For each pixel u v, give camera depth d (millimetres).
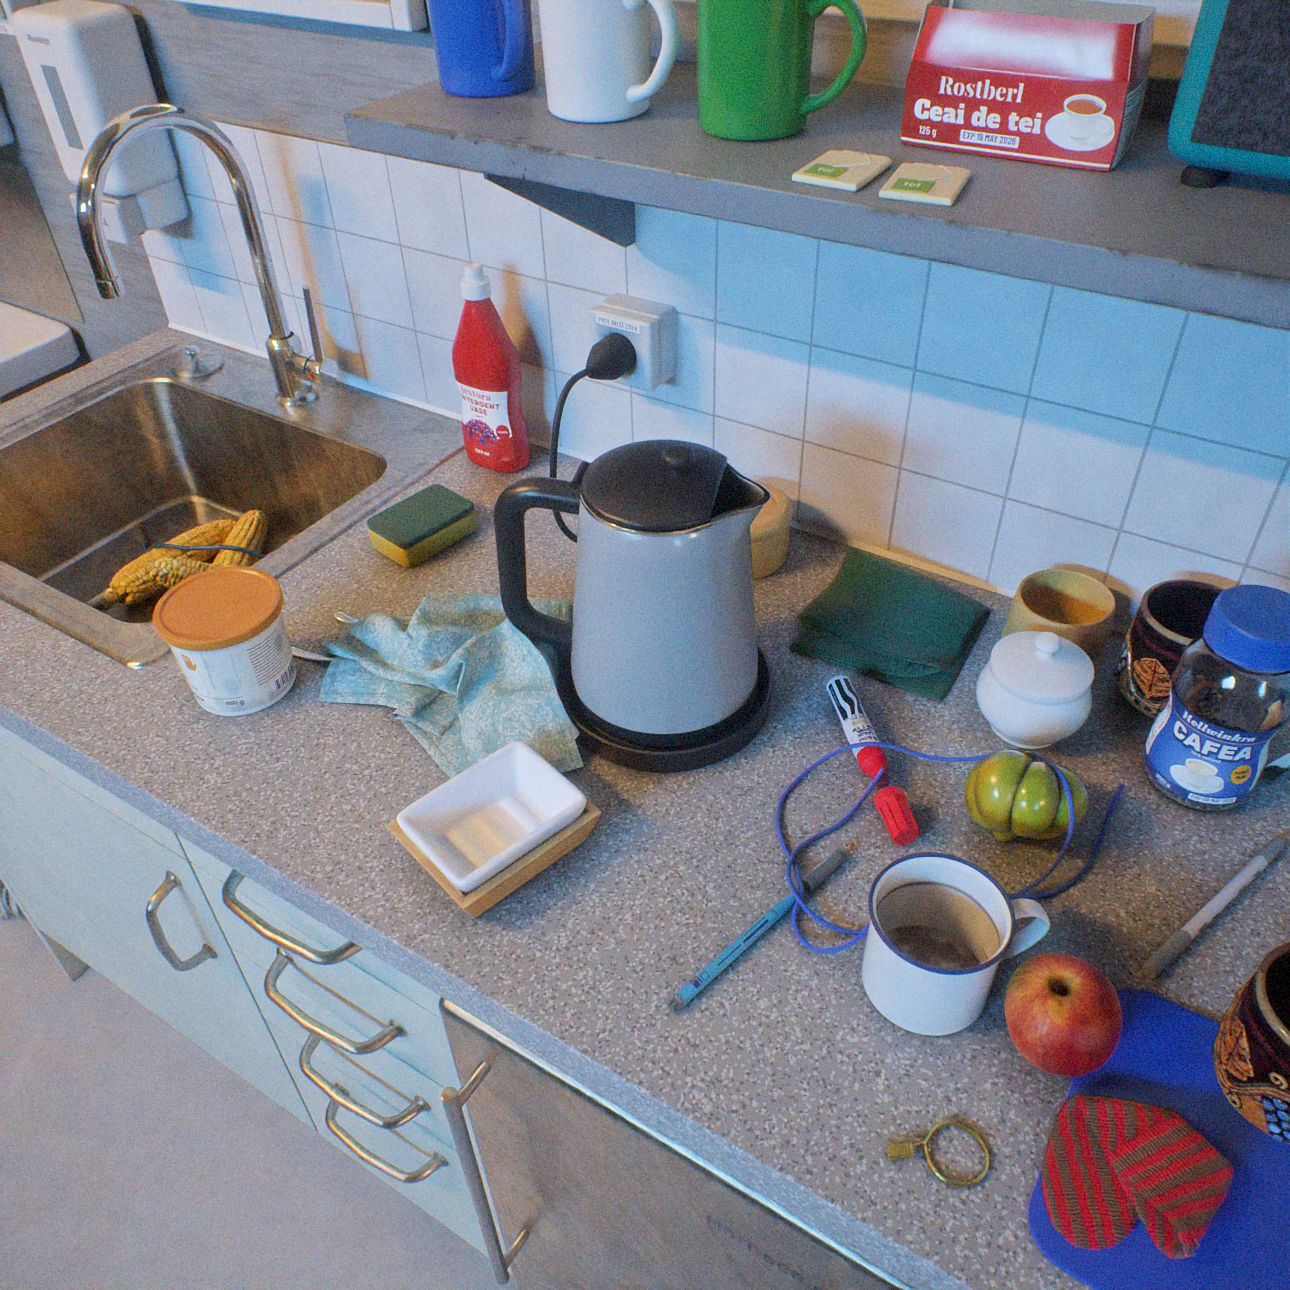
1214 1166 608
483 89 835
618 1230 850
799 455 1074
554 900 782
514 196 1084
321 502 1365
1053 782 760
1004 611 1014
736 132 736
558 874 799
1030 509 970
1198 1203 588
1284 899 766
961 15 670
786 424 1062
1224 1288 578
